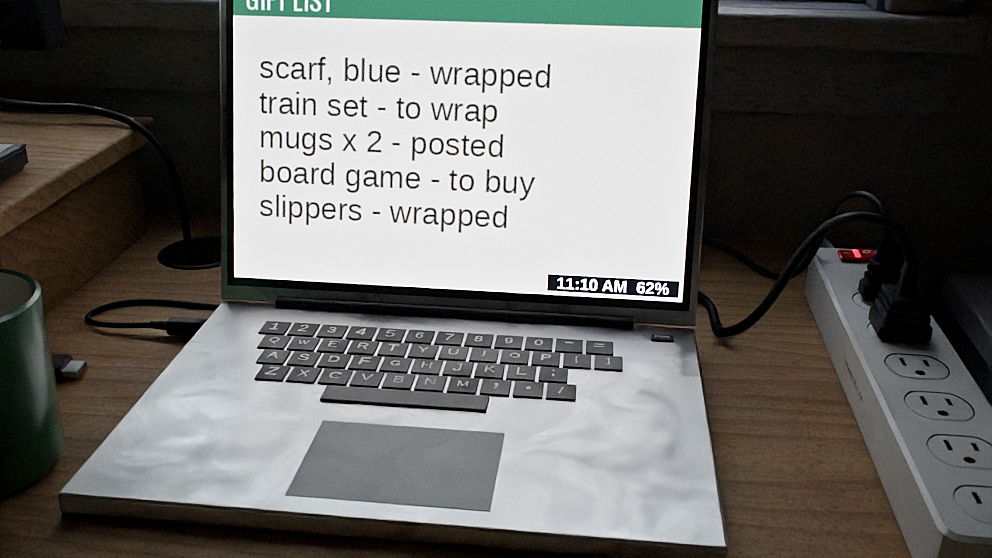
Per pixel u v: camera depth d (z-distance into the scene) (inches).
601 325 25.42
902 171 32.43
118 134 29.82
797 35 29.76
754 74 31.26
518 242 25.46
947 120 31.60
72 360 24.14
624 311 25.45
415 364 23.45
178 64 33.33
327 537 18.53
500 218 25.42
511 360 23.67
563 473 19.55
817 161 32.62
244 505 18.53
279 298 26.30
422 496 18.81
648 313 25.39
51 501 19.46
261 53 25.44
